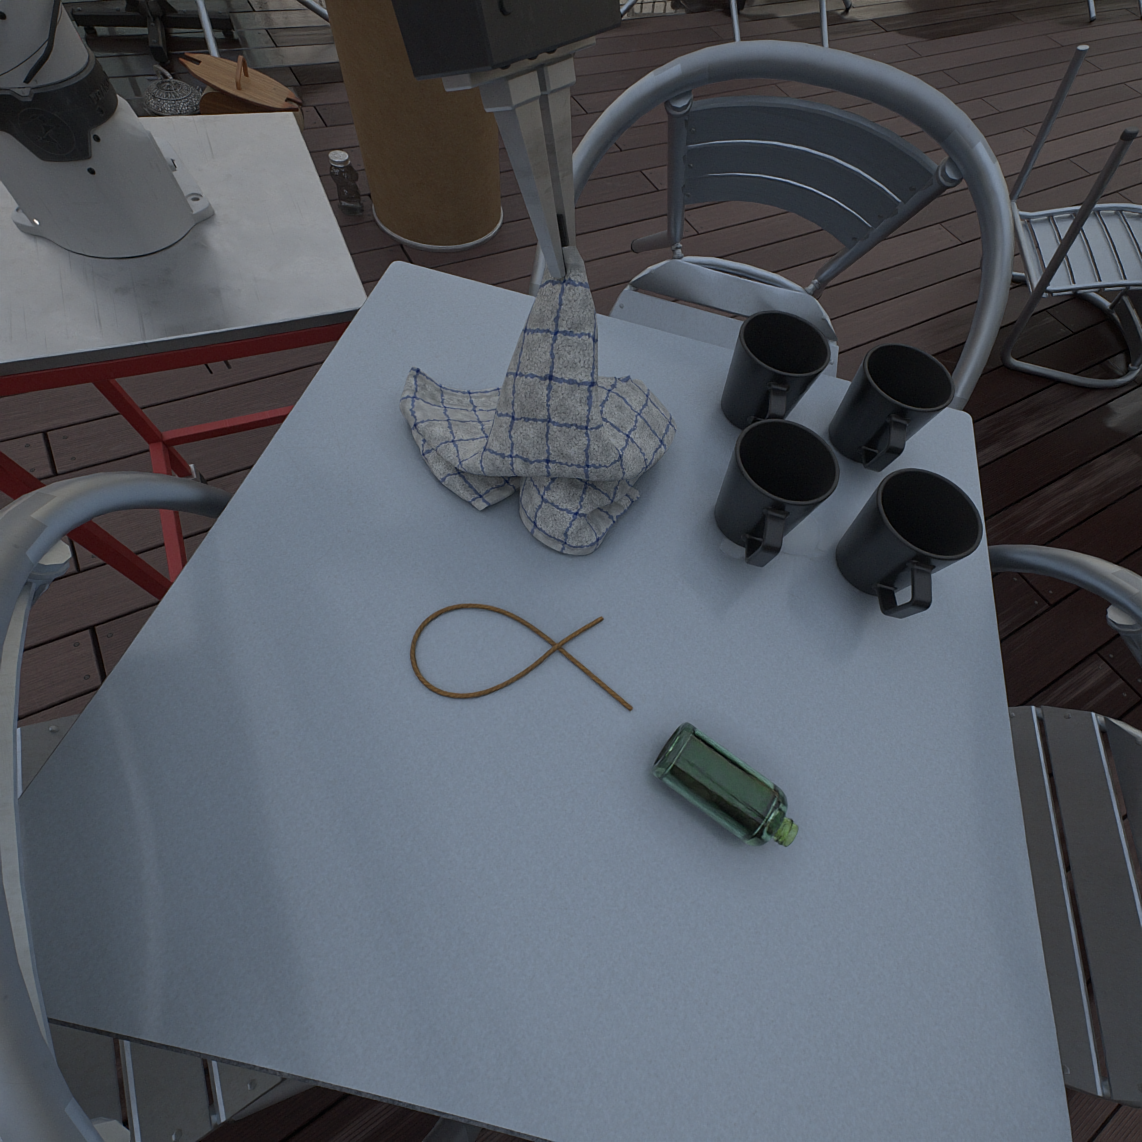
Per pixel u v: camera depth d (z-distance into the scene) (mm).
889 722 459
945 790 439
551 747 417
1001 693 484
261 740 394
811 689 464
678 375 614
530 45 261
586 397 392
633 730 430
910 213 667
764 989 364
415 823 383
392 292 618
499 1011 342
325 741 399
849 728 452
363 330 586
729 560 512
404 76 1391
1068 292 1686
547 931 363
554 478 451
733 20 2604
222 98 1742
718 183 739
